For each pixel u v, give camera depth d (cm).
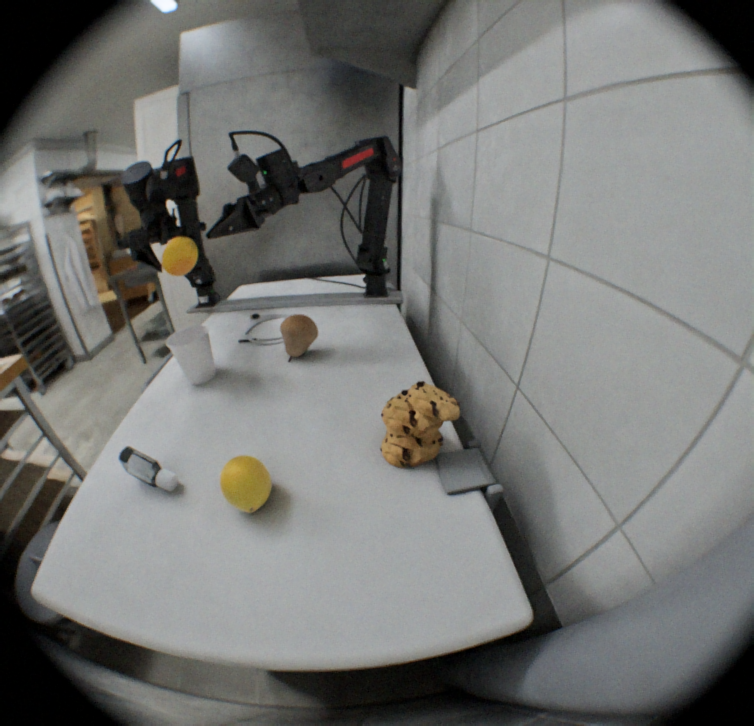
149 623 14.3
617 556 20.3
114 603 14.4
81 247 188.3
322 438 38.1
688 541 12.9
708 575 6.4
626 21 8.9
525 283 36.9
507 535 44.7
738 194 8.3
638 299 19.4
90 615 12.1
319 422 40.8
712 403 12.8
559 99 21.3
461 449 36.9
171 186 32.1
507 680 20.1
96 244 425.6
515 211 36.1
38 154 95.5
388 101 86.0
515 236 37.4
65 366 203.1
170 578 19.0
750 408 9.7
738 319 10.4
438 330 80.2
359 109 86.5
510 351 43.1
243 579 20.9
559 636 17.3
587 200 22.8
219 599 18.6
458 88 43.4
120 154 214.3
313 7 35.4
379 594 21.1
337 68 75.2
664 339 17.0
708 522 11.6
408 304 118.0
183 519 25.2
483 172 42.7
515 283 39.5
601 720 9.0
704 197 10.9
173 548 21.9
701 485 12.9
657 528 16.4
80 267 184.5
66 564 15.1
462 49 36.7
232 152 86.0
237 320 73.6
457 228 58.3
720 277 11.3
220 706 32.4
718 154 8.5
